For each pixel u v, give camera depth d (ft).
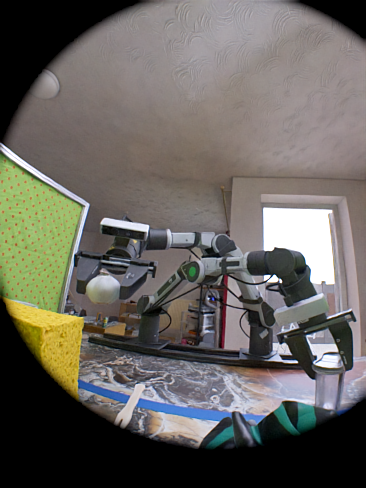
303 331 1.220
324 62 3.159
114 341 2.079
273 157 5.919
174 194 8.779
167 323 13.744
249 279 2.098
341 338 1.049
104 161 6.599
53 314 0.528
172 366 1.743
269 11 2.485
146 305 2.131
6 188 1.813
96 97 4.144
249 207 6.684
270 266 1.350
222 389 1.371
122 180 7.839
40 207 2.303
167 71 3.585
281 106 4.199
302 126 4.683
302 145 5.319
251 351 1.988
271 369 1.808
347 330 1.046
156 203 9.895
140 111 4.550
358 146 5.088
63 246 2.692
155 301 2.152
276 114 4.423
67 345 0.475
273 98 4.029
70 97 4.095
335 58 3.048
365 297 5.413
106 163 6.731
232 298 5.772
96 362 1.566
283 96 3.949
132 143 5.685
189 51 3.206
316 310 1.013
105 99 4.207
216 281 1.893
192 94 4.066
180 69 3.539
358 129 4.530
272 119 4.573
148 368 1.631
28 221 2.134
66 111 4.480
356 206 6.365
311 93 3.799
